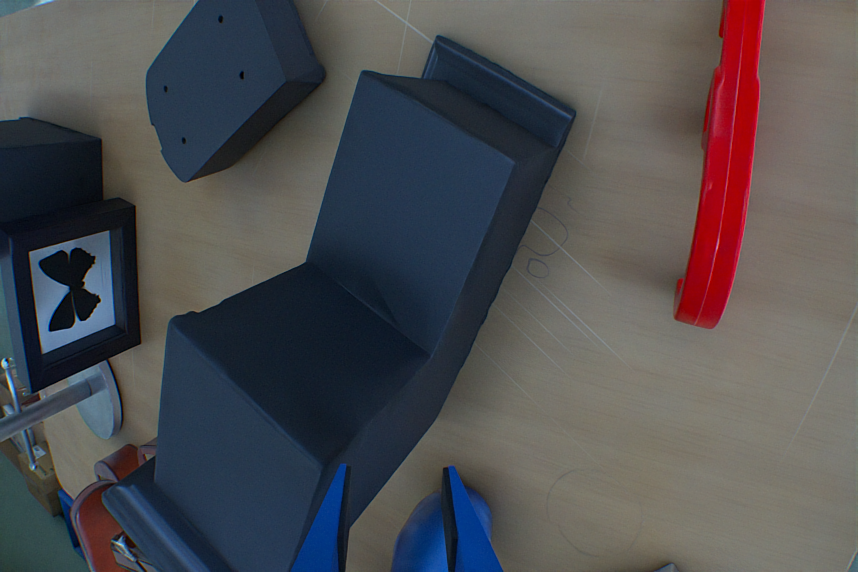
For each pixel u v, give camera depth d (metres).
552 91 0.307
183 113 0.388
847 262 0.243
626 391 0.329
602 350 0.331
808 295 0.258
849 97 0.225
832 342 0.256
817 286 0.255
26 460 2.096
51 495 2.038
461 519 0.146
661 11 0.264
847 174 0.234
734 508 0.307
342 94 0.381
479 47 0.323
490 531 0.385
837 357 0.256
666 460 0.325
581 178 0.312
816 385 0.265
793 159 0.247
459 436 0.403
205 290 0.515
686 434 0.314
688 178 0.280
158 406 0.622
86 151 0.539
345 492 0.158
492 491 0.400
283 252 0.448
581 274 0.326
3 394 2.491
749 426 0.291
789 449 0.281
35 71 0.610
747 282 0.275
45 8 0.567
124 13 0.487
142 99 0.500
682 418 0.313
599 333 0.329
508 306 0.357
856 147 0.228
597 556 0.367
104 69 0.524
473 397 0.388
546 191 0.325
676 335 0.304
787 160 0.249
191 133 0.388
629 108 0.287
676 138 0.278
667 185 0.287
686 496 0.322
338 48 0.373
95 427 0.708
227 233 0.478
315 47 0.382
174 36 0.374
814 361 0.263
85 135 0.560
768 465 0.290
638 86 0.282
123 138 0.531
